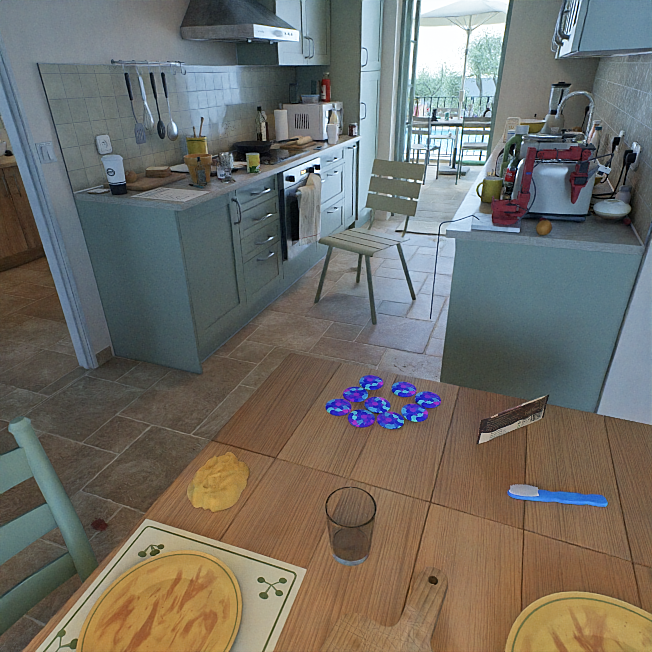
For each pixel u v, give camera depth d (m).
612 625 0.640
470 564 0.738
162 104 2.799
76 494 1.867
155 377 2.562
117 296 2.547
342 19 3.938
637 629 0.632
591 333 1.730
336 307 3.288
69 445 2.108
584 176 1.629
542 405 1.012
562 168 1.735
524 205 1.724
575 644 0.626
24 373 2.618
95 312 2.592
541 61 4.090
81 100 2.309
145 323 2.560
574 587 0.707
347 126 4.286
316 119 3.868
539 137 2.127
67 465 2.002
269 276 3.154
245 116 3.612
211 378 2.545
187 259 2.311
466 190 6.359
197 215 2.330
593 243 1.601
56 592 1.523
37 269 3.992
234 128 3.503
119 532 1.708
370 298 3.020
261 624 0.659
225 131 3.407
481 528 0.794
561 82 3.867
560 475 0.898
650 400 1.729
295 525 0.803
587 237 1.643
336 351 2.772
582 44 1.392
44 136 2.175
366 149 4.549
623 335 1.665
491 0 6.311
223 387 2.471
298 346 2.828
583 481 0.885
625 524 0.804
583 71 4.019
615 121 2.547
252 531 0.794
